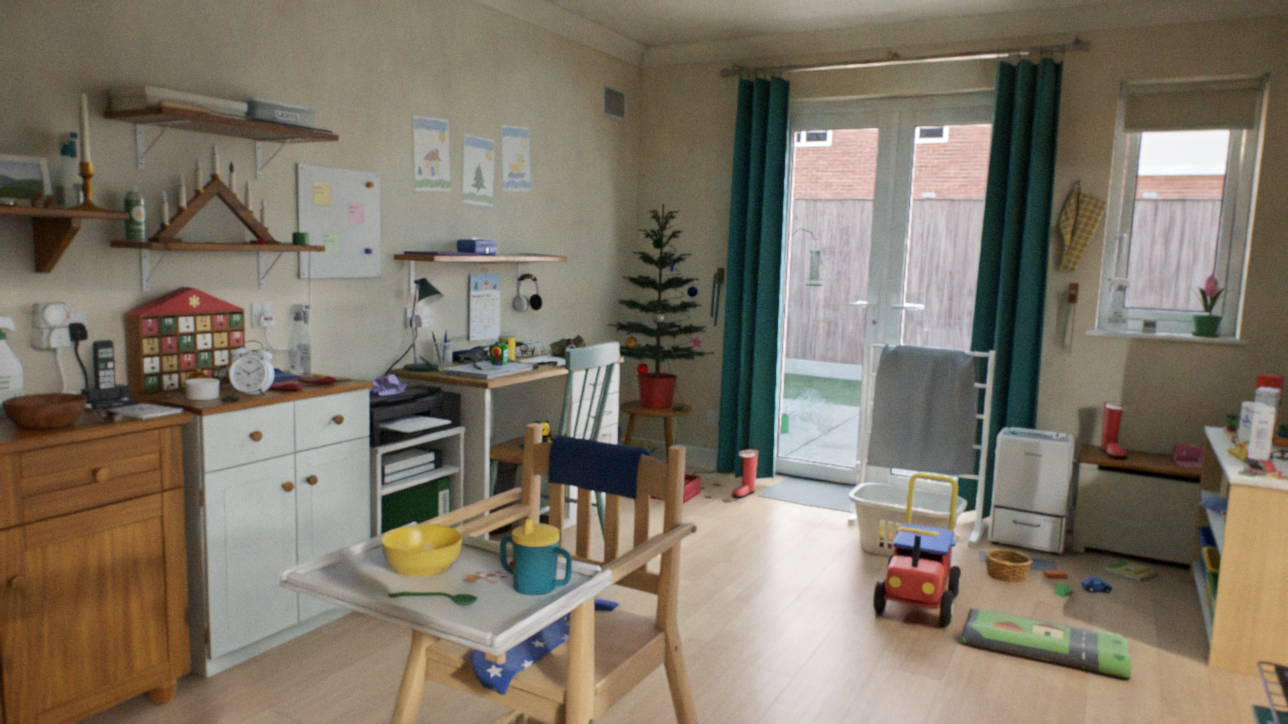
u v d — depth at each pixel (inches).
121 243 96.91
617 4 159.98
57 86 91.82
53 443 78.41
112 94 95.52
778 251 181.87
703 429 199.03
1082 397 160.24
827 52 176.89
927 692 100.25
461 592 51.09
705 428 198.75
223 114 98.10
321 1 119.99
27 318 91.32
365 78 127.98
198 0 104.52
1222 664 108.28
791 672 103.99
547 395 150.79
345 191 126.04
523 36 159.38
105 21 95.45
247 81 111.20
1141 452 154.15
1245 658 107.02
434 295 137.47
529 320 168.93
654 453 205.31
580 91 177.11
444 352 142.21
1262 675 60.31
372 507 116.29
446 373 133.28
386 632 111.17
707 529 155.90
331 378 109.43
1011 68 157.12
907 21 165.35
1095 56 153.92
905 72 169.87
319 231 122.64
